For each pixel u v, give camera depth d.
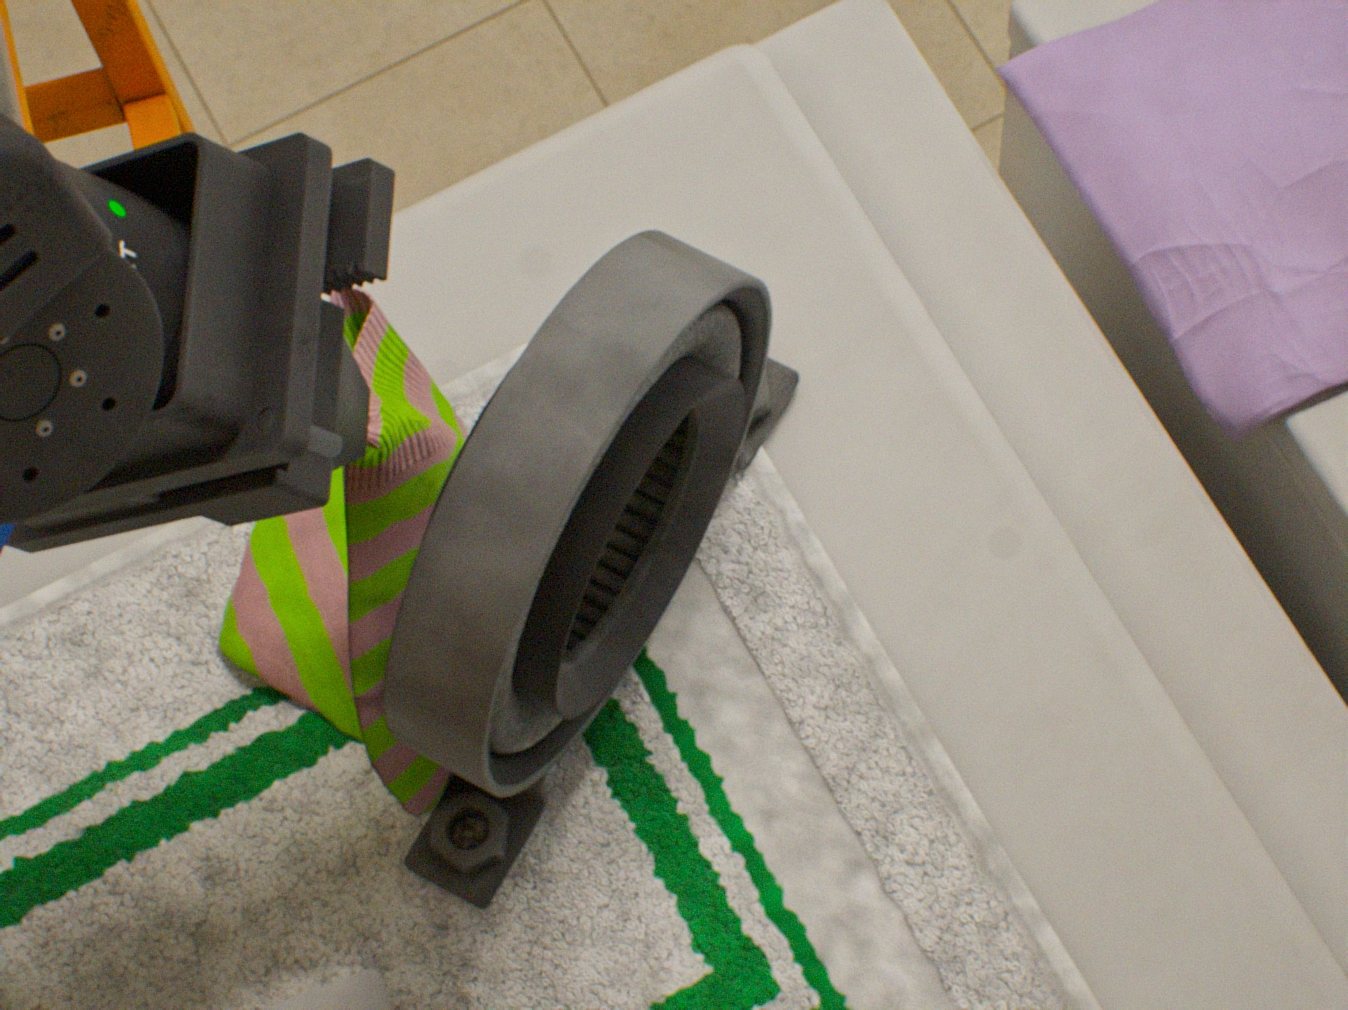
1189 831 0.797
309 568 0.824
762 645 0.818
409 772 0.770
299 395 0.610
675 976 0.788
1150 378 0.966
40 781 0.818
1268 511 0.920
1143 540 0.854
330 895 0.801
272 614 0.820
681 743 0.810
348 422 0.674
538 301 0.864
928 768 0.803
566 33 1.970
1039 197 0.984
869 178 0.900
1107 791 0.802
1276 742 0.831
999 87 1.935
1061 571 0.825
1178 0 0.910
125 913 0.803
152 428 0.608
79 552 0.845
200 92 1.971
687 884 0.796
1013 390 0.872
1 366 0.531
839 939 0.788
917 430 0.842
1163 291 0.880
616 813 0.804
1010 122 0.974
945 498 0.834
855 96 0.909
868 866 0.795
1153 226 0.883
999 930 0.787
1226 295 0.872
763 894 0.794
